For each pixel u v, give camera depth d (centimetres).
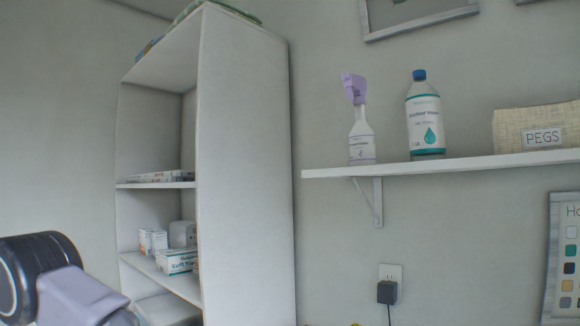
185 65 110.6
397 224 71.8
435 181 65.8
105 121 121.0
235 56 78.9
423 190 67.8
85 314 15.9
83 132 112.3
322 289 85.9
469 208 59.8
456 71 62.7
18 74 88.2
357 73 81.6
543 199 48.4
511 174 53.7
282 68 95.1
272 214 86.1
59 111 103.5
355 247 79.5
